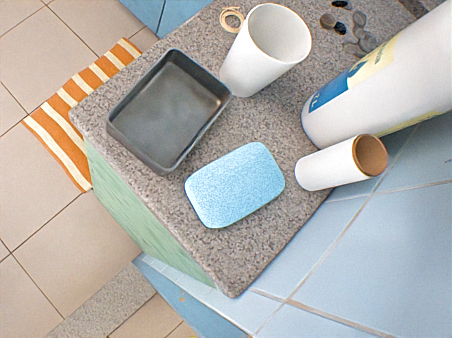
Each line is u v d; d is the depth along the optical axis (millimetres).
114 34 1345
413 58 202
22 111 1264
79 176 1195
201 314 363
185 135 361
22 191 1192
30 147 1231
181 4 990
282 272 302
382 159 261
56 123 1245
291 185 351
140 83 348
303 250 305
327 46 395
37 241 1151
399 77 218
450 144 225
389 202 243
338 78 309
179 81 376
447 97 193
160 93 372
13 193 1190
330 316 198
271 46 340
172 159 354
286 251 333
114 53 1312
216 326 312
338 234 274
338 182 293
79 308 1098
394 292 166
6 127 1249
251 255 334
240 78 335
